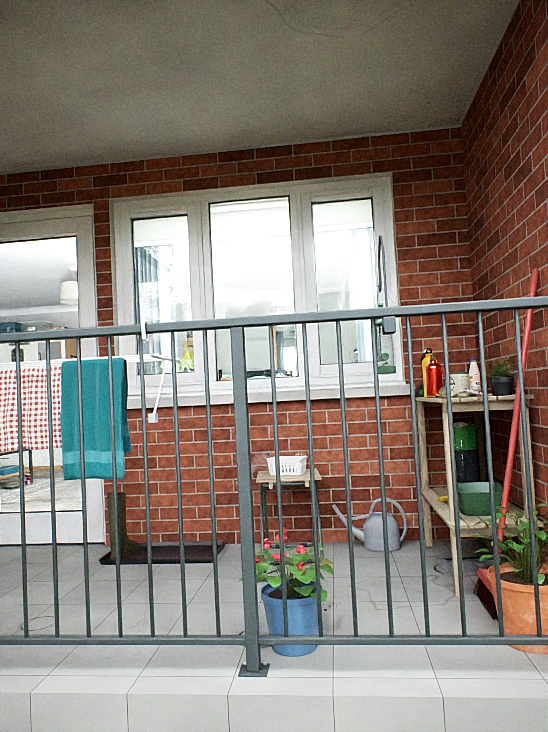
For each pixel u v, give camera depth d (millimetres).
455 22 2257
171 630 2045
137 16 2126
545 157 1983
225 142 3209
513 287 2405
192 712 1592
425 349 3119
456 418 3084
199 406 3258
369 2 2115
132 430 3300
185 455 3256
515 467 2517
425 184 3155
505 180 2431
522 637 1616
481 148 2767
